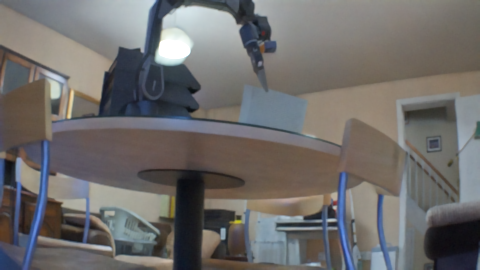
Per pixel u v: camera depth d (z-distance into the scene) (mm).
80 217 3142
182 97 1387
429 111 6239
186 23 3656
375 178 904
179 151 932
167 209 4985
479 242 1230
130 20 3594
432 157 6063
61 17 3453
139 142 865
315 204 1743
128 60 1295
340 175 885
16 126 711
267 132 804
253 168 1096
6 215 2574
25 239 1525
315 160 962
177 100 1374
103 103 1461
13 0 2979
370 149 895
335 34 3698
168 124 762
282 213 1875
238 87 5172
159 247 4446
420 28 3360
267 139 801
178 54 3433
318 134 5039
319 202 1710
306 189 1470
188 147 887
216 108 6007
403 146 4391
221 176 1212
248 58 4337
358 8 3217
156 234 3793
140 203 4711
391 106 4573
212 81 5013
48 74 3260
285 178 1239
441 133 6041
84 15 3459
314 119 5111
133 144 887
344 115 4895
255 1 3263
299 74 4672
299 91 5195
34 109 709
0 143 729
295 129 1282
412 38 3569
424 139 6207
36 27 3464
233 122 5787
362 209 4526
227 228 4993
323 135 4999
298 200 1849
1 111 730
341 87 4968
